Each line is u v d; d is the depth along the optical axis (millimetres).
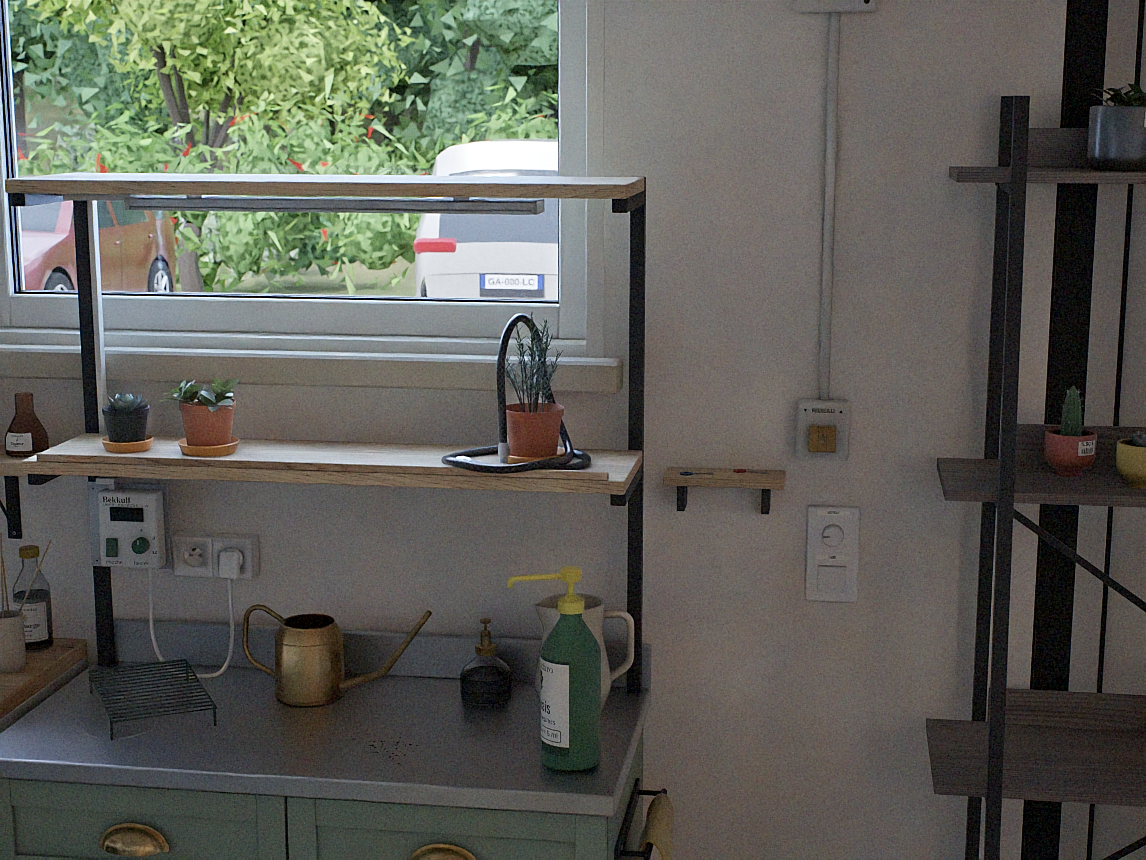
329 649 2648
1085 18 2499
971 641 2688
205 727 2562
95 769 2418
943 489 2403
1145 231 2750
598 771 2395
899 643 2706
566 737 2380
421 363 2686
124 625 2846
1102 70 2509
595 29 2596
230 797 2408
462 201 2475
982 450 2629
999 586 2343
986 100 2531
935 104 2543
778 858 2805
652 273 2655
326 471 2484
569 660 2359
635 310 2593
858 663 2723
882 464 2657
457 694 2704
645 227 2583
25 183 2470
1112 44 2689
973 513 2650
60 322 2866
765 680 2751
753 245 2623
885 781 2753
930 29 2524
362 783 2360
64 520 2884
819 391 2635
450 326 2766
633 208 2428
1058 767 2463
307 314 2798
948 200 2567
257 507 2827
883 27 2534
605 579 2760
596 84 2612
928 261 2588
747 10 2559
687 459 2702
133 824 2437
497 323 2753
